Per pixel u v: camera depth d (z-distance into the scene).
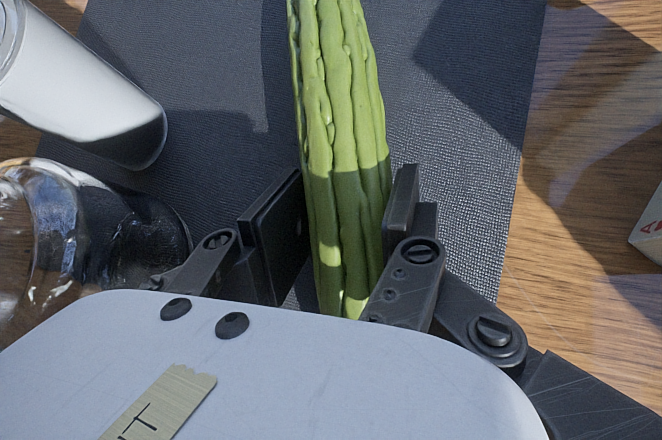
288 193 0.119
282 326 0.053
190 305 0.062
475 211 0.136
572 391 0.052
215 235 0.102
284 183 0.120
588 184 0.130
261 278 0.106
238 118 0.167
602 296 0.124
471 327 0.062
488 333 0.059
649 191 0.126
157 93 0.180
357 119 0.114
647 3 0.137
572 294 0.126
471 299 0.069
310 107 0.118
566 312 0.125
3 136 0.202
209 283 0.082
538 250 0.131
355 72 0.118
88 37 0.198
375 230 0.109
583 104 0.136
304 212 0.132
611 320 0.122
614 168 0.129
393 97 0.151
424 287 0.066
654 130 0.129
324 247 0.113
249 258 0.099
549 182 0.134
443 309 0.068
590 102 0.135
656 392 0.116
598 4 0.141
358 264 0.107
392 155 0.147
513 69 0.142
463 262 0.134
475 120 0.142
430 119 0.146
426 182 0.142
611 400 0.050
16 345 0.062
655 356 0.117
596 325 0.122
